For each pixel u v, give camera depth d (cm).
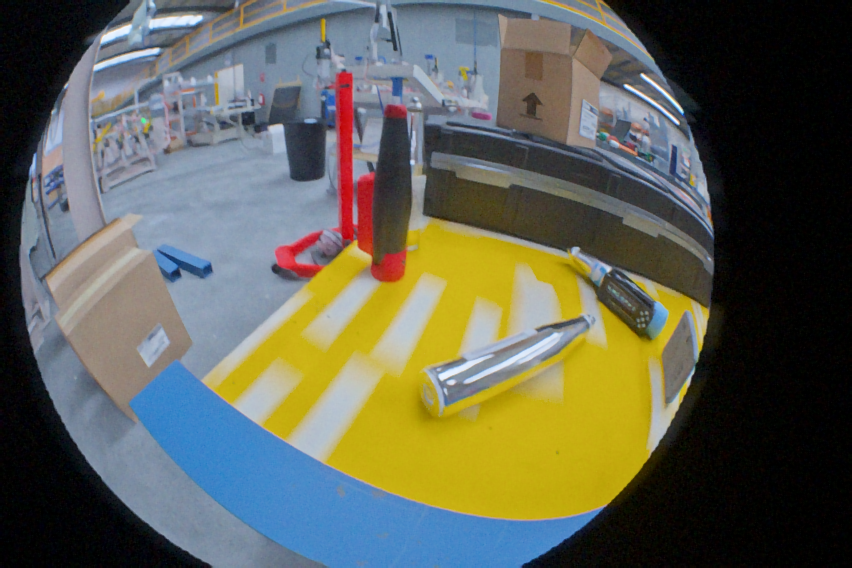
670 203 34.7
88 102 69.8
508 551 8.1
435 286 45.4
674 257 37.9
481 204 60.2
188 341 104.5
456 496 18.5
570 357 31.2
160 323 88.1
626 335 32.5
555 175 49.2
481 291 44.2
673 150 81.1
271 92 760.3
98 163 310.4
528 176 52.2
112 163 332.8
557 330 28.7
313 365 32.2
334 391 29.2
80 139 77.5
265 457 15.9
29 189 127.1
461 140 55.7
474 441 23.5
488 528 10.7
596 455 17.8
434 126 56.6
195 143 599.2
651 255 42.5
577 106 43.9
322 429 25.2
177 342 97.6
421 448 23.3
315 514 12.6
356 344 35.2
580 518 7.7
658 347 28.0
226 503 12.0
